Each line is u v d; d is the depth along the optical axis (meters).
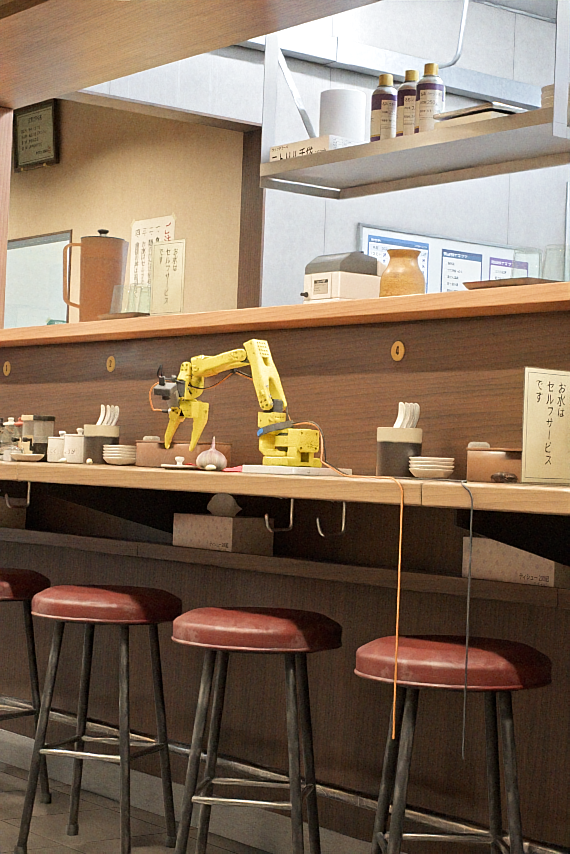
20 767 4.757
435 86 3.815
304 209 5.968
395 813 2.795
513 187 6.601
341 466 3.709
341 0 3.901
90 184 6.792
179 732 4.153
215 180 6.102
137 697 4.308
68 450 4.375
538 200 6.687
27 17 4.159
